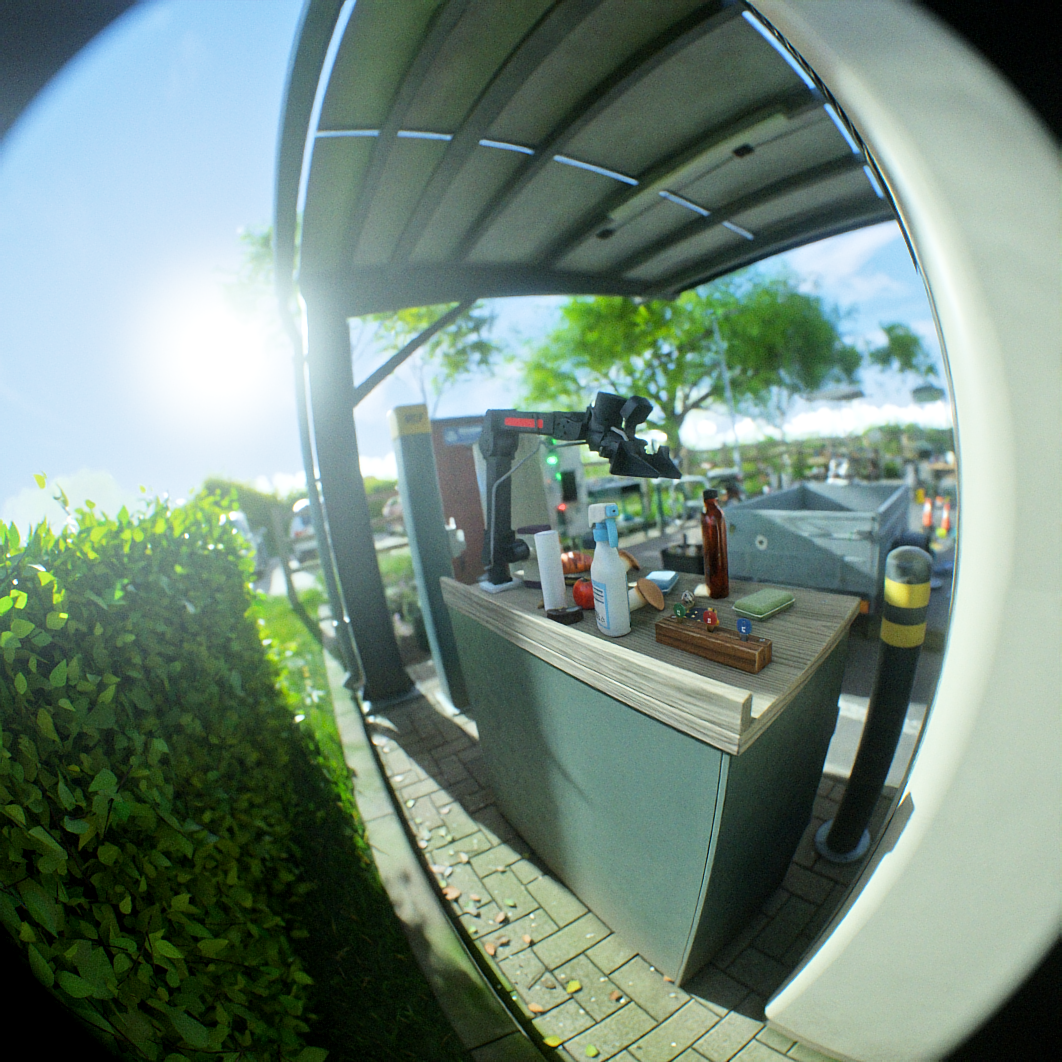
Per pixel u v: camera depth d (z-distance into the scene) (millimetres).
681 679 418
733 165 1463
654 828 507
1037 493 113
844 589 1717
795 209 1870
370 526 2091
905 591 588
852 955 203
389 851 979
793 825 595
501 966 638
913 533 1768
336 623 2074
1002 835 100
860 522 1586
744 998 403
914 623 578
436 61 687
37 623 297
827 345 9134
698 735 404
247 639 1417
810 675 450
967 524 183
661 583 831
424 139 1126
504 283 2435
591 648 558
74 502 27303
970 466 171
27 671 256
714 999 429
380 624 2214
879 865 224
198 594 1015
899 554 611
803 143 1111
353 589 2127
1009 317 99
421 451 1858
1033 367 94
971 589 177
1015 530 133
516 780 996
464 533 3822
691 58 693
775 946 513
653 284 3188
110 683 412
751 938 566
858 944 202
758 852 500
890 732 620
